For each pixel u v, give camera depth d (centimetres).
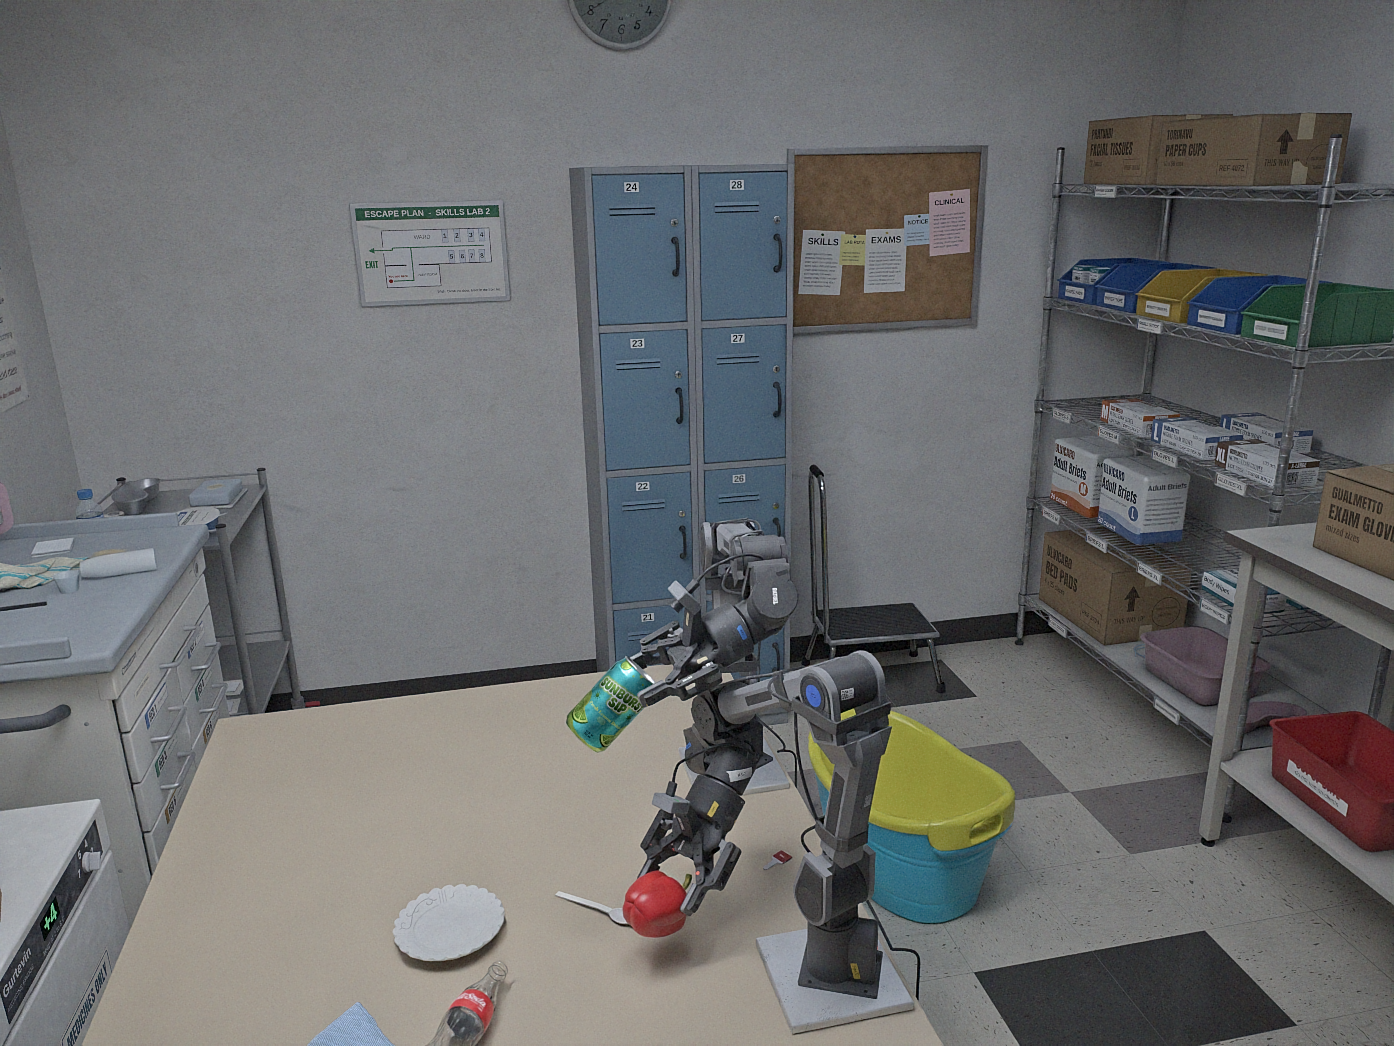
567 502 357.9
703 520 321.3
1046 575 388.2
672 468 314.0
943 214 353.3
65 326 308.6
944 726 347.3
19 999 134.5
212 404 323.9
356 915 146.4
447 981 134.1
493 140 318.0
